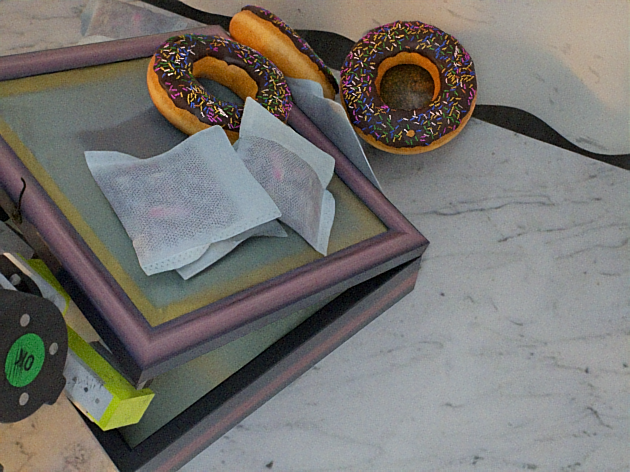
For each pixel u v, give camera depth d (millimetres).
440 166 801
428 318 733
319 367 712
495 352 721
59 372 499
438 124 711
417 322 731
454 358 718
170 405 686
